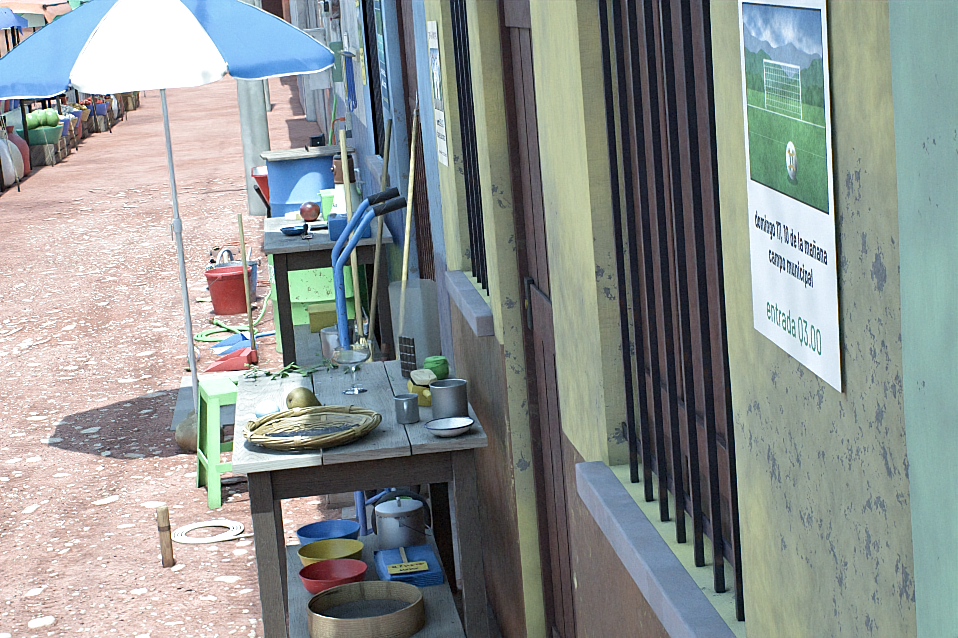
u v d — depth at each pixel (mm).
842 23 1564
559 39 3094
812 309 1723
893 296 1507
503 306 4412
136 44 6973
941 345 1395
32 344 10591
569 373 3367
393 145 7856
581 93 2942
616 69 2711
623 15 2894
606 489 2913
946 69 1331
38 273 13641
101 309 11711
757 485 2024
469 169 5013
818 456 1769
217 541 6343
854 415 1645
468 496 4554
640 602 2846
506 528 4748
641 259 2946
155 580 5975
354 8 10130
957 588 1418
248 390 5274
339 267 5959
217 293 11020
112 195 19226
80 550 6396
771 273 1858
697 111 2443
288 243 8150
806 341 1755
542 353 4262
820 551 1798
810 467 1800
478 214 4918
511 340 4428
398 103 7689
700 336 2324
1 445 8090
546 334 4086
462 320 5406
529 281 4281
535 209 4137
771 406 1925
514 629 4797
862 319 1594
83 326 11113
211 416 6762
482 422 5121
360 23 9525
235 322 10811
